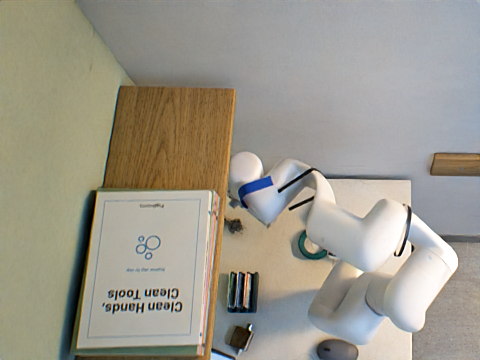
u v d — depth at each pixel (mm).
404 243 1180
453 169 1743
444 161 1687
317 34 1152
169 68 1266
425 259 1186
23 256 913
